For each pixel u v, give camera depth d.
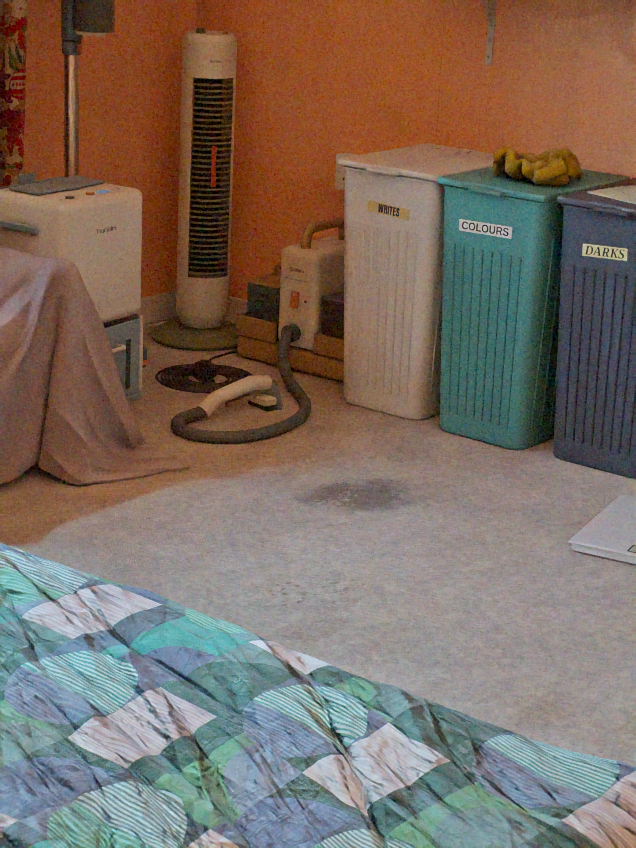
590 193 3.713
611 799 1.617
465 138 4.237
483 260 3.803
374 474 3.694
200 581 3.123
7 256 3.561
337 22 4.385
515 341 3.802
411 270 3.942
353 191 3.984
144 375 4.291
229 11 4.577
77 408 3.539
